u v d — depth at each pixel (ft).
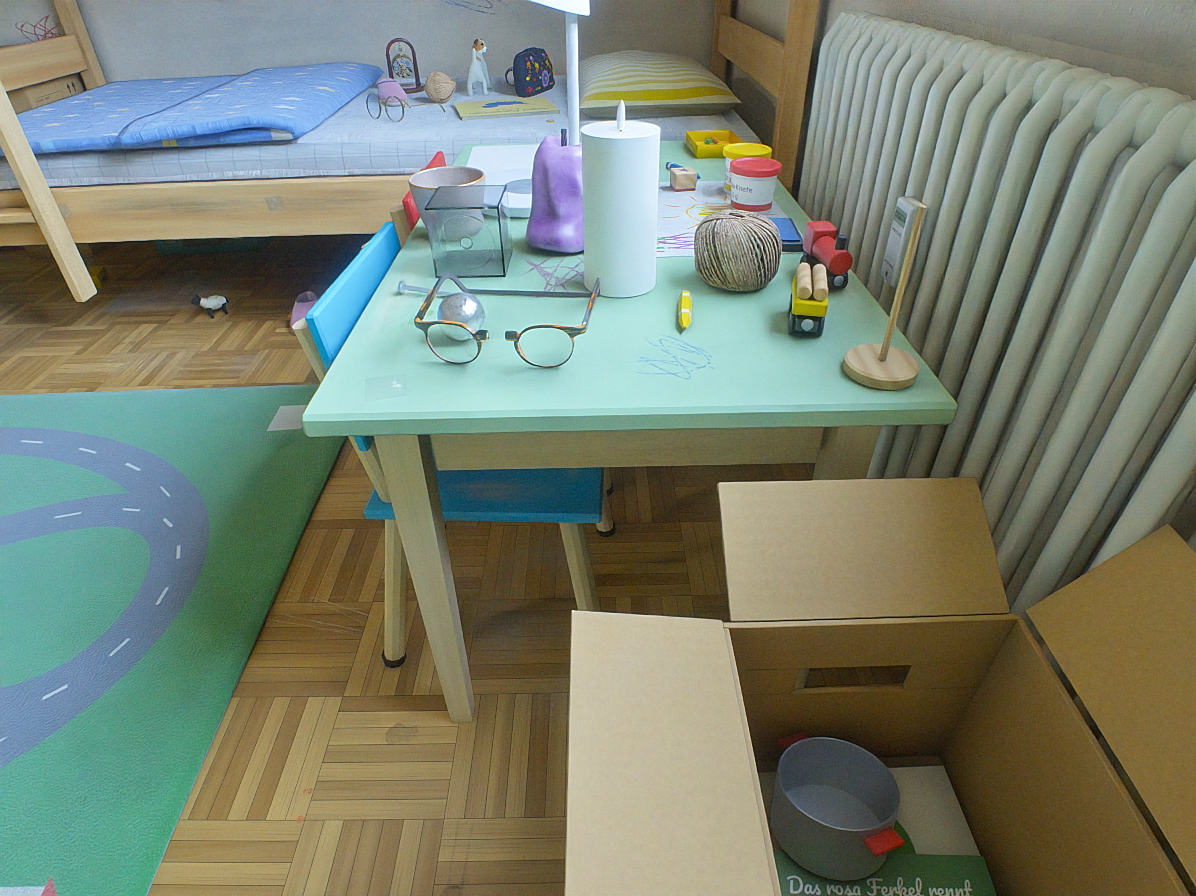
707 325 2.079
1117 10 1.833
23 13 6.634
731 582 1.619
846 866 1.563
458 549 3.596
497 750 2.696
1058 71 1.781
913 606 1.595
